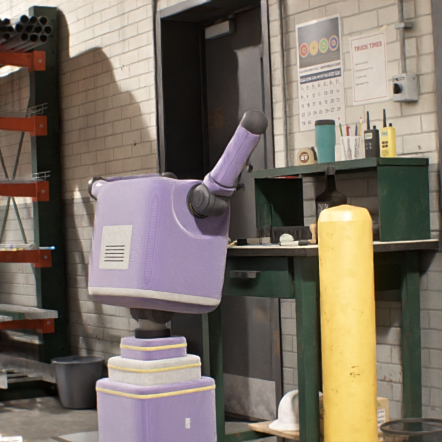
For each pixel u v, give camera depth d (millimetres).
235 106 5423
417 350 3921
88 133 6255
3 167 7134
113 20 5962
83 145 6315
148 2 5626
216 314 4154
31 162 6971
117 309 6012
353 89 4264
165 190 3646
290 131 4624
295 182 4499
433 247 3864
